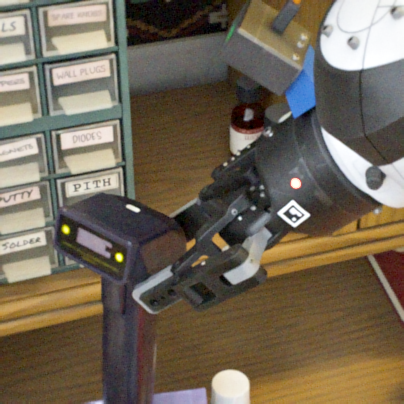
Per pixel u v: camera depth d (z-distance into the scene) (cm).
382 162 45.3
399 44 41.9
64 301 82.0
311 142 59.6
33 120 75.1
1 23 70.0
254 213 62.7
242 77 92.8
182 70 109.1
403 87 41.6
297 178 60.2
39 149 81.0
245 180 66.3
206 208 71.5
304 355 102.4
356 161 57.6
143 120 101.8
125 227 66.2
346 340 104.1
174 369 101.0
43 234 81.1
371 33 42.9
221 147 98.1
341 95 43.8
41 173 78.4
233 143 95.0
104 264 66.4
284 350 103.0
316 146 59.3
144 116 102.4
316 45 45.8
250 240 62.0
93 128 83.3
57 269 83.5
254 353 102.7
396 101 41.9
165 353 102.7
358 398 98.0
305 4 83.4
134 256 65.1
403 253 104.5
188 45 107.6
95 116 76.6
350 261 113.7
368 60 42.7
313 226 61.8
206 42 108.1
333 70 44.0
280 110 83.9
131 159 79.7
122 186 82.9
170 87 109.8
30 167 79.1
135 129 100.6
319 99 45.9
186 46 107.6
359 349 103.1
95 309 83.5
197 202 71.5
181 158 96.6
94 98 77.2
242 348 103.2
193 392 82.2
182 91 106.1
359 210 60.9
